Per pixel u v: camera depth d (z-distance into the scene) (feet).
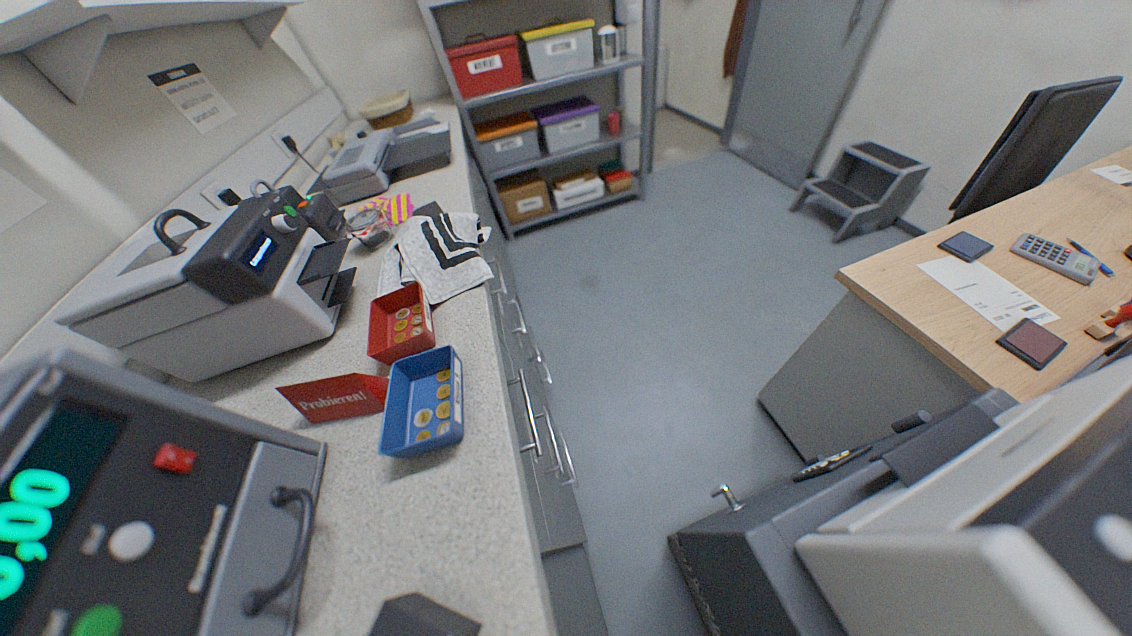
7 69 1.179
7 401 0.467
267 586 0.796
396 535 0.984
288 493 0.923
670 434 3.747
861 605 0.732
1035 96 2.323
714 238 6.108
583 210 7.454
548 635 0.785
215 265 1.151
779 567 0.982
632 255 6.092
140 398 0.684
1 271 1.064
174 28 2.264
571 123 5.654
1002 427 0.936
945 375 1.701
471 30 4.985
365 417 1.299
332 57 4.613
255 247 1.298
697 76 9.404
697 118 10.108
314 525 1.030
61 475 0.499
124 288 1.099
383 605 0.742
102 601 0.487
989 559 0.414
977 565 0.430
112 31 1.679
